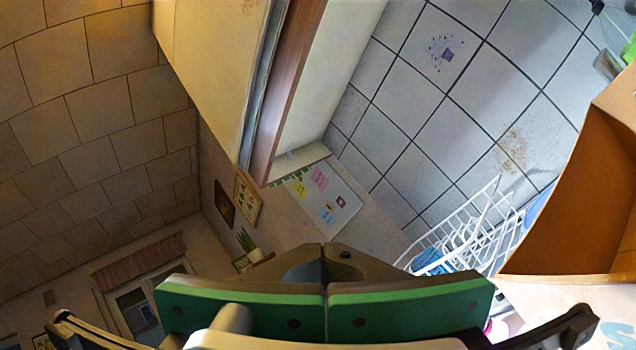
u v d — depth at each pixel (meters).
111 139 1.367
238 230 2.007
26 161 0.906
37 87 0.759
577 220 0.151
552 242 0.151
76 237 1.611
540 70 0.356
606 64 0.198
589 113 0.180
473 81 0.475
